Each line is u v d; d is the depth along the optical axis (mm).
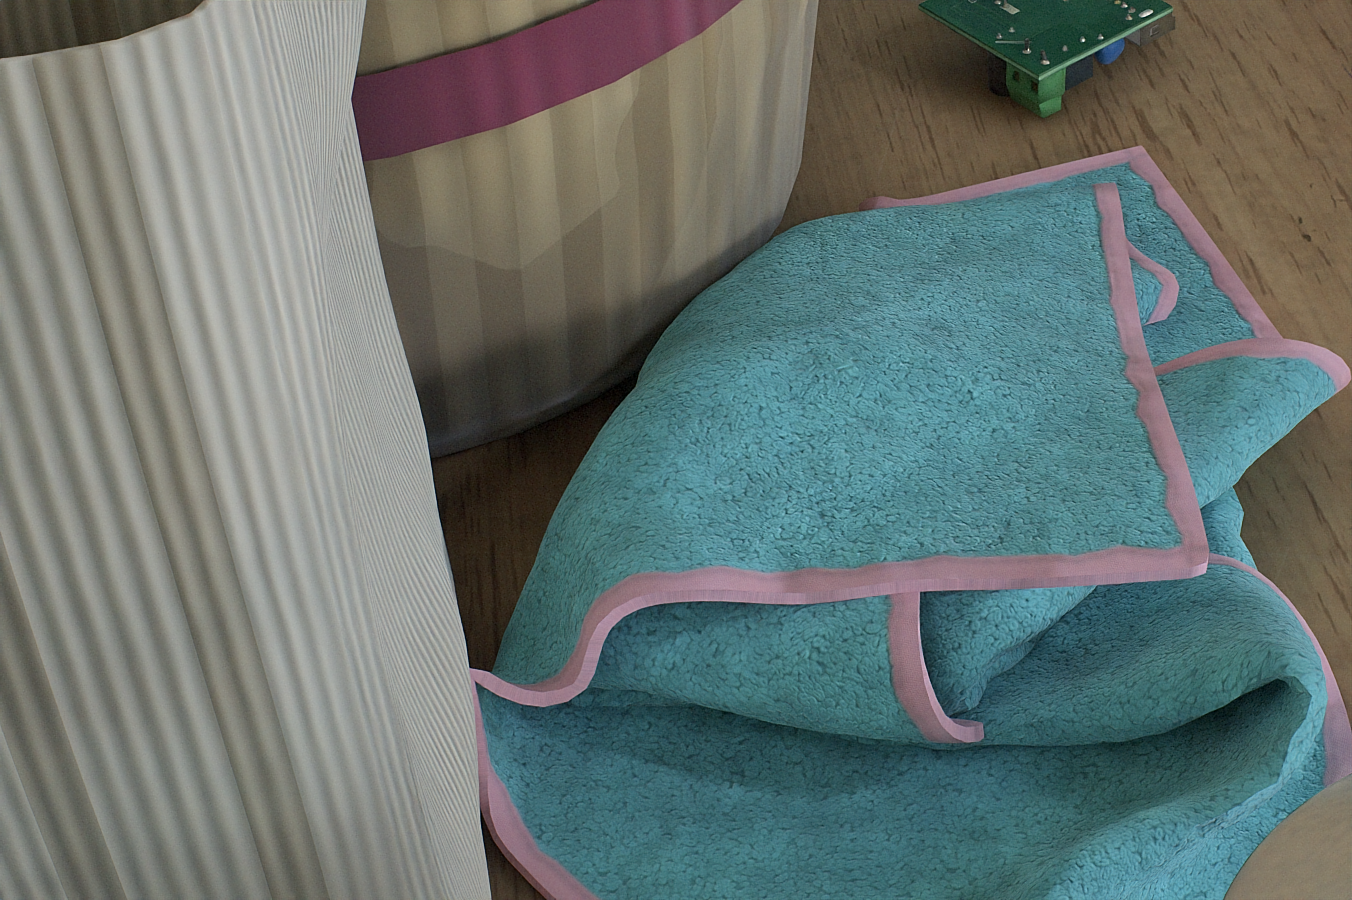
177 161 248
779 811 449
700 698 450
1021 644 452
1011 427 479
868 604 446
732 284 520
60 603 271
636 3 473
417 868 308
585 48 470
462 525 511
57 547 268
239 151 251
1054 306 516
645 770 457
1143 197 577
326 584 279
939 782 452
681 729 464
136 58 241
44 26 412
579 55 470
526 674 460
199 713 281
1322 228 570
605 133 484
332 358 278
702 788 453
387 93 455
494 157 473
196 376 259
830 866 439
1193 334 540
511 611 492
